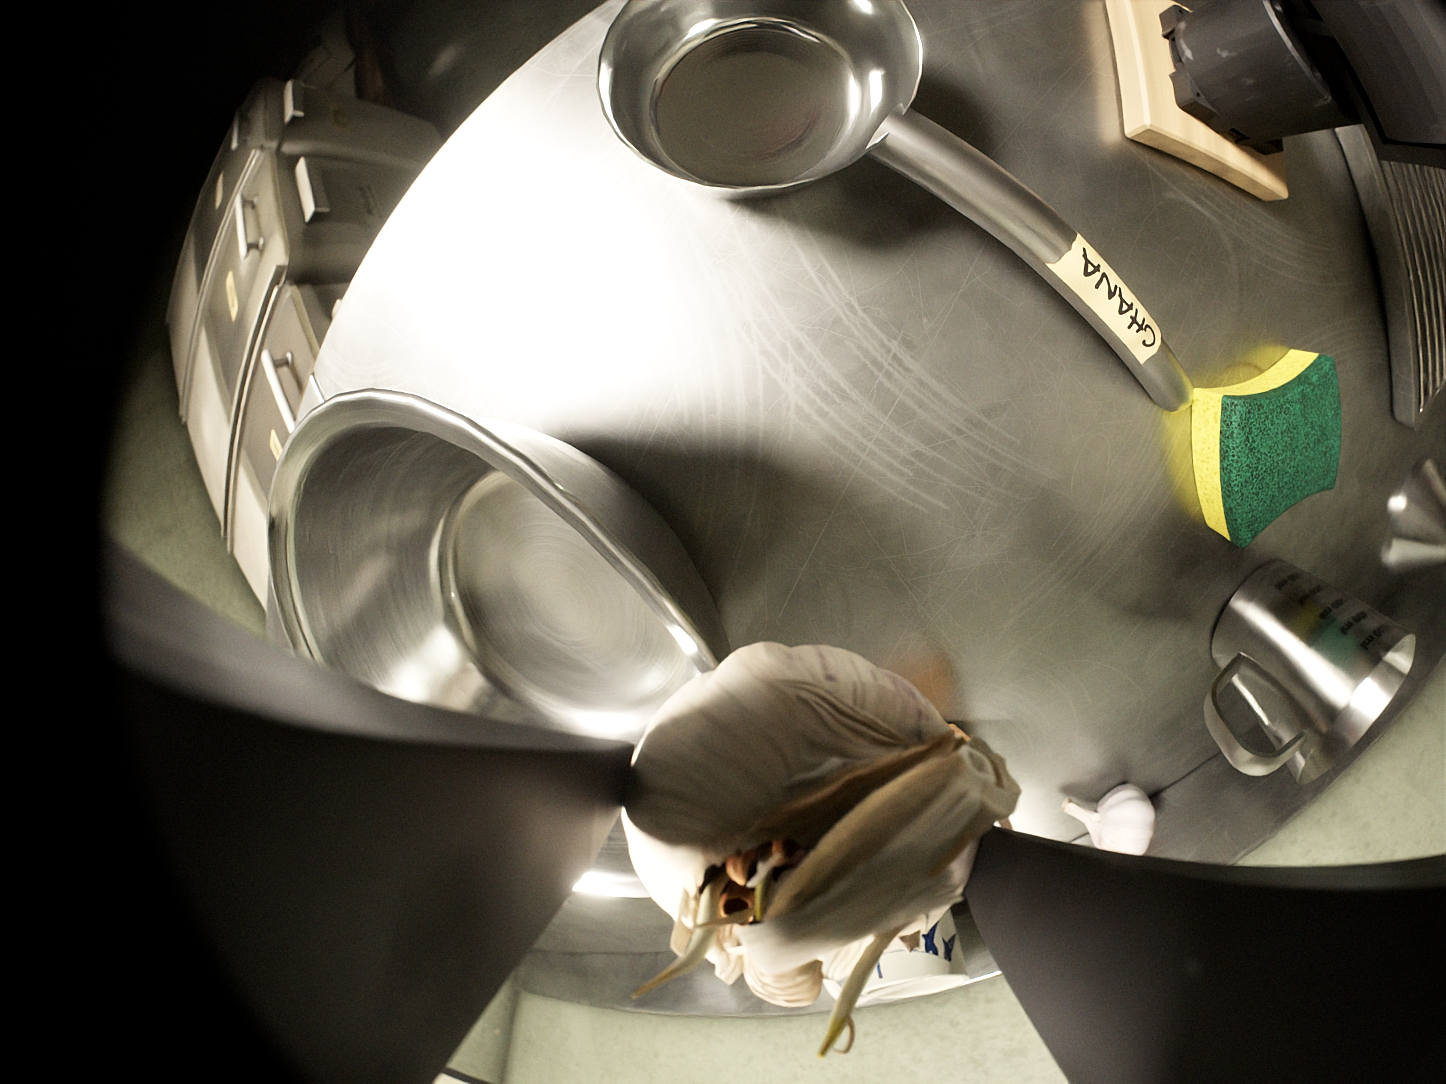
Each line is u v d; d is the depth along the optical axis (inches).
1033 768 9.92
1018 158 4.28
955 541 6.82
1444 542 6.79
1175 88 3.08
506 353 4.53
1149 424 6.27
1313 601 6.41
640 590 3.10
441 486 4.75
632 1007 12.86
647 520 4.22
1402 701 7.78
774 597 6.88
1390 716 7.88
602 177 3.70
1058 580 7.40
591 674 7.11
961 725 8.77
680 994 13.09
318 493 2.42
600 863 5.63
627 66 2.15
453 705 5.71
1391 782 6.98
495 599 6.16
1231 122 3.00
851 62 3.23
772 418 5.65
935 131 3.03
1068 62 3.43
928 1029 9.68
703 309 4.86
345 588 3.56
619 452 5.52
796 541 6.50
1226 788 10.60
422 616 5.31
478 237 3.57
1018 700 8.65
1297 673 6.04
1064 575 7.37
